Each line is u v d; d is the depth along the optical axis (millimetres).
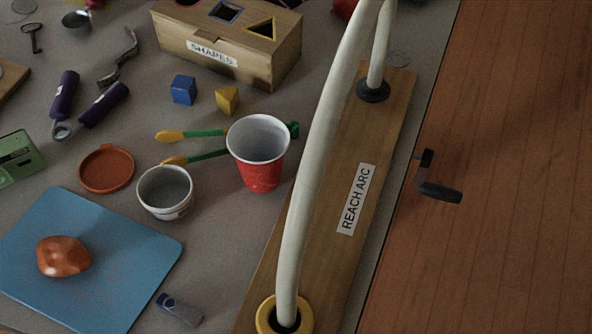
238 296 730
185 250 764
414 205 1654
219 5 891
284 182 824
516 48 2001
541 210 1649
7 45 966
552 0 2139
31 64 943
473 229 1614
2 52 957
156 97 908
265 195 812
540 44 2013
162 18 888
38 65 942
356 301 728
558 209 1652
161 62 949
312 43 976
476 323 1467
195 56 928
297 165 840
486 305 1493
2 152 771
